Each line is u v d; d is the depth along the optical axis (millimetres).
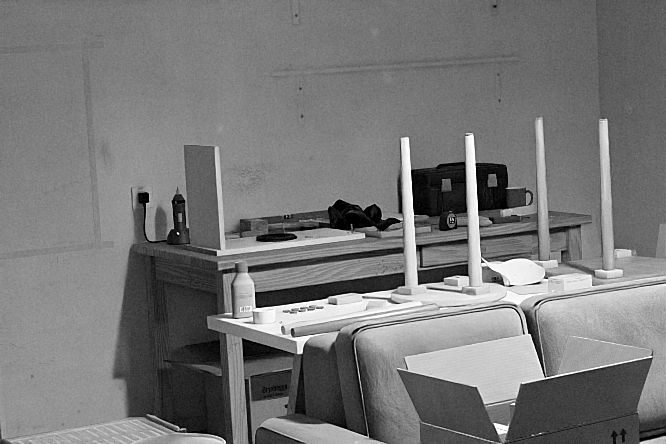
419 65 6850
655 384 4182
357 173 6740
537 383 3354
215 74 6397
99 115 6175
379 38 6747
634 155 7154
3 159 6005
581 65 7261
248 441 5991
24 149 6042
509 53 7068
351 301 4590
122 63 6206
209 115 6397
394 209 6839
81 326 6198
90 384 6232
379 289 6830
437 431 3576
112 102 6197
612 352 3712
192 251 5919
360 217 6243
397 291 4612
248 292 4430
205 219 5847
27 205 6062
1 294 6037
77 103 6130
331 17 6631
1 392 5625
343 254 5845
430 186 6599
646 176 7098
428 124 6892
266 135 6524
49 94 6074
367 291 6802
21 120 6029
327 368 3880
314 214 6570
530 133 7151
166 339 6252
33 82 6041
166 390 6267
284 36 6533
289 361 6437
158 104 6289
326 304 4592
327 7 6619
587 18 7259
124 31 6201
